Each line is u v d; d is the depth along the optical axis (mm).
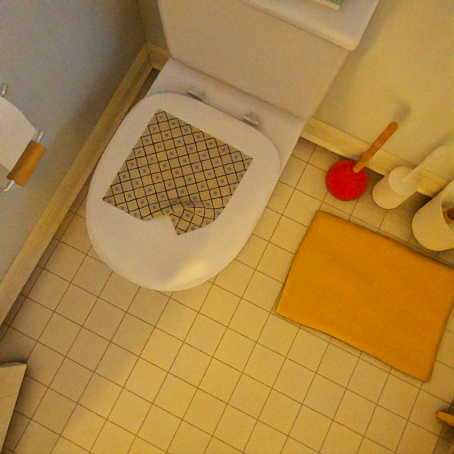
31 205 1361
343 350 1470
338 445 1411
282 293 1497
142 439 1410
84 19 1174
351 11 840
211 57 1116
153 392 1439
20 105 1090
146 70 1653
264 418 1426
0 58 955
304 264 1517
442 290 1503
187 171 1104
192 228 1076
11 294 1479
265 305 1498
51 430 1413
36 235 1457
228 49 1050
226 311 1493
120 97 1569
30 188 1310
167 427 1418
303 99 1094
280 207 1567
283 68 1016
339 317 1482
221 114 1142
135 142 1122
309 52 923
